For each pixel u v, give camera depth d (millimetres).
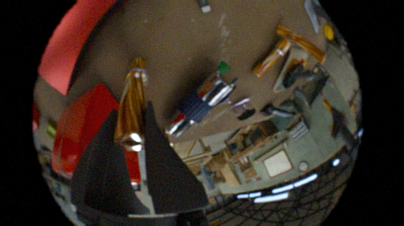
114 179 51
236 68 215
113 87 146
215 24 127
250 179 3309
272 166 2456
